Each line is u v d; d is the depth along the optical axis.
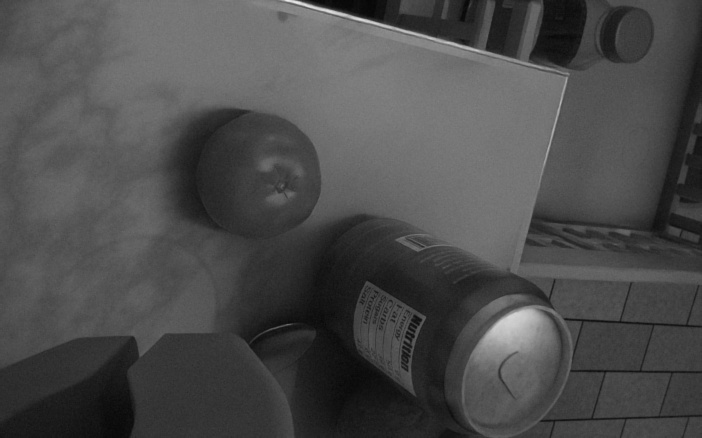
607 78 0.966
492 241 0.474
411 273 0.364
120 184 0.363
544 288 1.569
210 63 0.369
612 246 0.907
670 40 1.000
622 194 1.025
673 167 1.047
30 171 0.343
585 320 1.647
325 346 0.436
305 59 0.390
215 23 0.365
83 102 0.347
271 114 0.370
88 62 0.344
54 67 0.338
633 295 1.696
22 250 0.350
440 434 0.385
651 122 1.019
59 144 0.346
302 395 0.437
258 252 0.404
